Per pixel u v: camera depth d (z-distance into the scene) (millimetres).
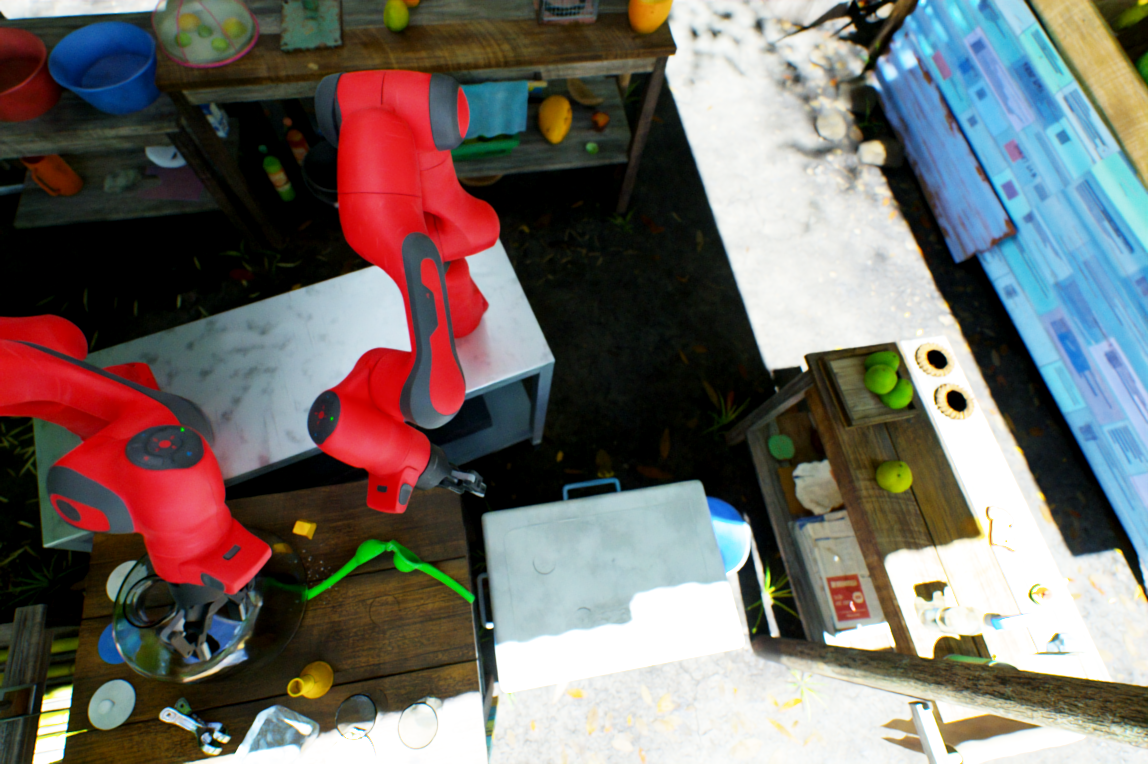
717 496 2111
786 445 1980
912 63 2785
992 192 2432
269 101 2763
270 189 2554
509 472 2106
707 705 1839
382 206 703
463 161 2256
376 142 690
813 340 2394
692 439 2193
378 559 1119
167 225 2454
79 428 1120
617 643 1266
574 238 2537
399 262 703
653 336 2362
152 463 562
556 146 2312
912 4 2815
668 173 2714
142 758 973
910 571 1318
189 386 1313
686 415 2231
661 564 1337
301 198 2546
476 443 1916
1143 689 744
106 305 2289
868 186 2746
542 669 1238
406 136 716
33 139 1751
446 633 1073
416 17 1813
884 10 3224
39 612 1120
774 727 1822
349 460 750
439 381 720
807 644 1577
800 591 1802
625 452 2159
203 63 1687
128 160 2247
